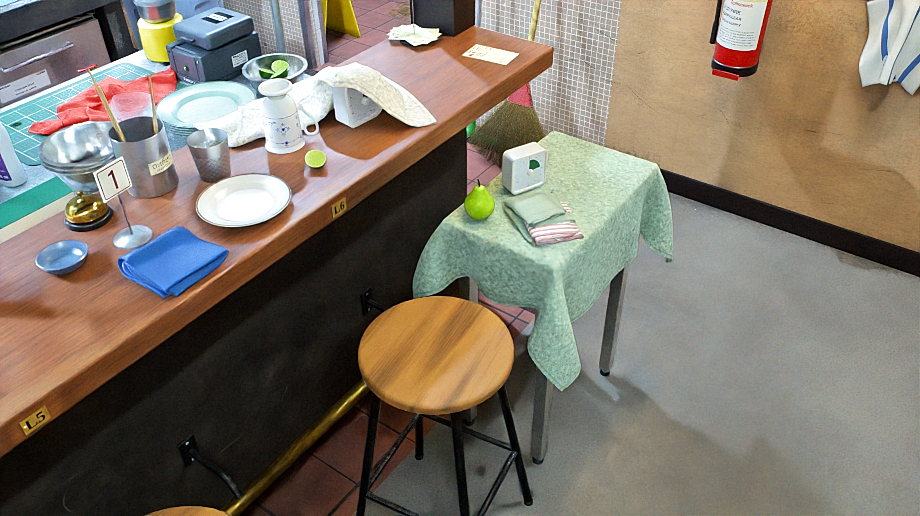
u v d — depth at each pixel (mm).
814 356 2439
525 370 2414
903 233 2692
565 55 3134
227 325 1787
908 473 2096
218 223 1395
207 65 1921
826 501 2034
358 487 2092
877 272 2751
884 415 2252
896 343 2477
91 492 1628
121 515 1726
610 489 2074
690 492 2062
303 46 4064
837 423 2232
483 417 2272
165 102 1825
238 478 2035
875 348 2462
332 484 2101
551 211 1735
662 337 2516
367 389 2042
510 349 1571
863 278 2727
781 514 2006
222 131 1526
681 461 2140
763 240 2906
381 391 1492
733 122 2853
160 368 1663
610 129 3191
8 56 2864
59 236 1402
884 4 2332
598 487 2079
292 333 2001
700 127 2943
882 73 2354
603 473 2113
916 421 2233
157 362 1649
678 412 2274
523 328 2560
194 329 1704
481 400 1486
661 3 2780
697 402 2302
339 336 2184
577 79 3160
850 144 2641
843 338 2499
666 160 3109
